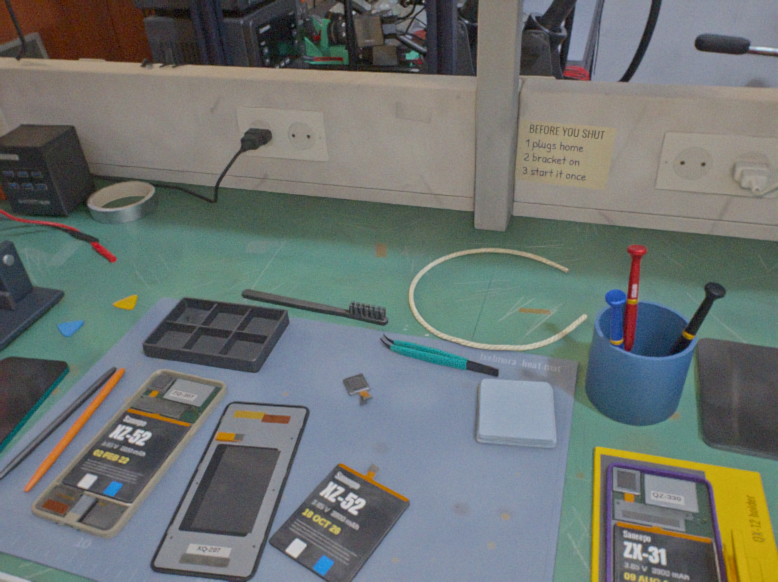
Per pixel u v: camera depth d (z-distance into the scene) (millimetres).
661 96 682
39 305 689
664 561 417
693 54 2132
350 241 787
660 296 663
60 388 599
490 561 432
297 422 542
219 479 497
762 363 565
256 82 812
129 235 830
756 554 423
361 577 428
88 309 700
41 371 608
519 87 736
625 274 698
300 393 573
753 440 497
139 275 751
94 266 772
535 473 488
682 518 443
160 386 583
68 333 663
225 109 848
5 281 676
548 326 634
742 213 723
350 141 820
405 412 547
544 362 588
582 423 530
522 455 503
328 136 825
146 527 469
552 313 650
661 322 540
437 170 806
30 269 775
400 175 826
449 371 585
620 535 434
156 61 1220
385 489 479
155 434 535
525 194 789
